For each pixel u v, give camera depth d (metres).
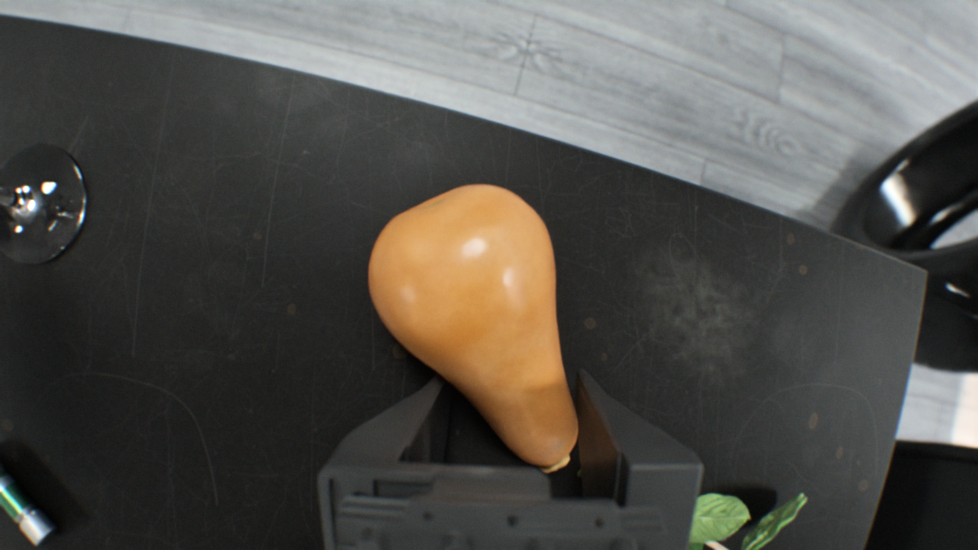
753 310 0.231
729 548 0.225
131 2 0.907
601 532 0.109
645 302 0.225
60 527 0.192
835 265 0.237
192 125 0.207
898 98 1.095
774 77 1.052
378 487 0.126
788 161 1.045
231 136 0.209
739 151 1.032
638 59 1.016
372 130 0.215
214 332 0.205
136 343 0.200
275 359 0.207
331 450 0.208
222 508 0.201
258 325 0.207
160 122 0.205
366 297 0.212
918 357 0.738
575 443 0.219
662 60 1.022
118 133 0.203
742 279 0.231
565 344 0.220
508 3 0.991
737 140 1.033
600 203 0.225
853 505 0.234
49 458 0.193
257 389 0.206
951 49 1.133
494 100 0.979
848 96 1.075
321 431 0.208
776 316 0.232
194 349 0.203
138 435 0.199
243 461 0.204
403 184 0.216
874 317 0.239
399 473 0.123
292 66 0.939
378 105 0.216
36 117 0.198
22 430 0.192
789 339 0.233
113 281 0.200
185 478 0.200
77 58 0.201
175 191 0.205
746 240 0.232
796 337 0.233
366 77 0.954
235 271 0.207
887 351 0.240
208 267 0.205
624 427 0.148
